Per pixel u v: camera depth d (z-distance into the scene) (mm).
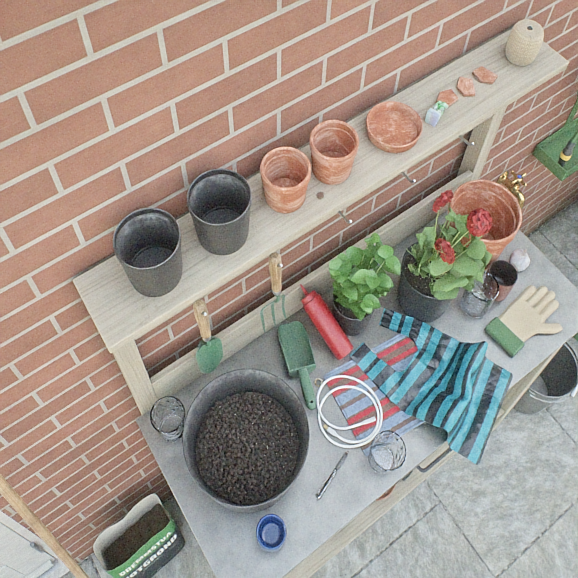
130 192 1080
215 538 1400
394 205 1777
